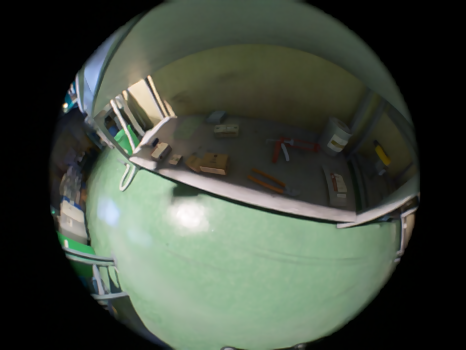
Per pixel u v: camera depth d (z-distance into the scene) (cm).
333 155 49.0
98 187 79.0
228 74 51.6
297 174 45.7
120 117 49.8
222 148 57.5
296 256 40.7
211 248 48.0
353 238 34.3
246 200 41.8
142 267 36.8
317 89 38.9
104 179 85.5
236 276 39.0
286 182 44.2
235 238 50.4
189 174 50.4
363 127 34.7
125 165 85.9
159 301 23.0
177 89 67.4
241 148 56.3
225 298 31.1
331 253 35.4
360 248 26.9
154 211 60.0
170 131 74.8
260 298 29.6
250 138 60.1
